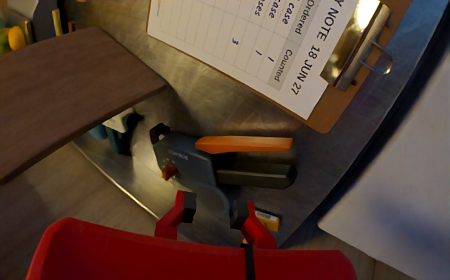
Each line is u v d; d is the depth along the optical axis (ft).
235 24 0.829
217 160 1.172
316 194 1.058
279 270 0.387
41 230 1.194
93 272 0.279
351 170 1.292
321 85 0.783
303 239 1.650
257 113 1.009
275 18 0.741
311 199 1.090
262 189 1.234
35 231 1.172
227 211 1.249
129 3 1.047
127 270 0.304
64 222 0.320
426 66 0.739
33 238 1.132
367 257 1.592
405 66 0.595
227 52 0.913
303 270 0.399
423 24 0.498
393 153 0.902
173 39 1.015
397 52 0.590
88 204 1.461
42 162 1.588
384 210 1.061
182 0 0.881
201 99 1.135
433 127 0.742
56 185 1.483
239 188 1.299
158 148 1.274
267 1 0.721
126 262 0.314
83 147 1.763
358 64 0.666
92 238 0.321
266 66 0.859
